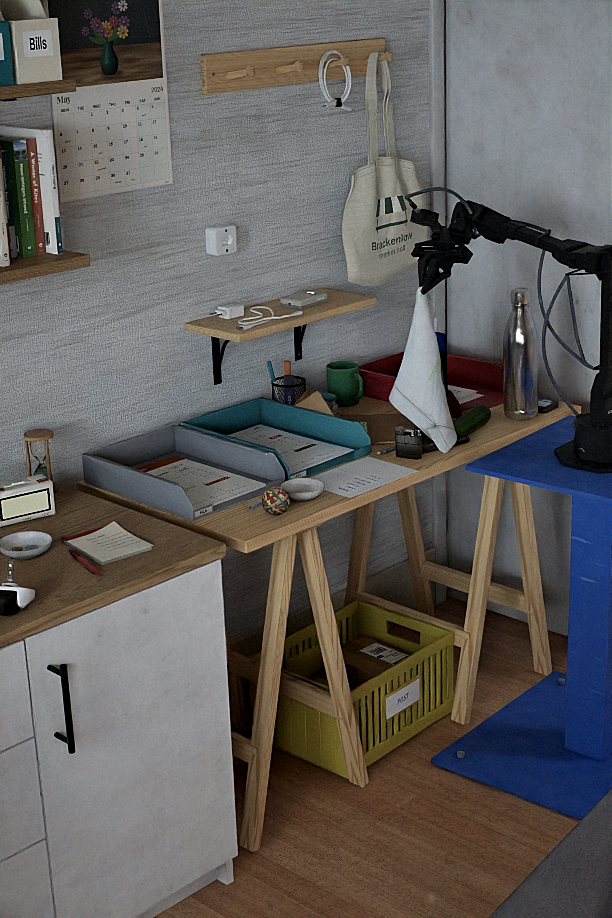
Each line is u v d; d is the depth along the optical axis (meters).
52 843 2.542
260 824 3.030
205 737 2.768
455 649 3.890
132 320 3.152
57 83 2.607
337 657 3.098
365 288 3.673
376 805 3.193
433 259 3.115
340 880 2.938
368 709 3.291
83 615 2.486
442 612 4.109
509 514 3.951
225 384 3.392
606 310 3.016
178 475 3.098
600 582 3.175
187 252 3.224
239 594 3.574
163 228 3.160
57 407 3.055
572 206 3.554
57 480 3.095
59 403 3.057
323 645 3.101
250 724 3.520
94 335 3.086
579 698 3.299
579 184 3.524
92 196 3.001
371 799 3.216
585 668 3.265
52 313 2.995
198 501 2.947
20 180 2.684
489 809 3.163
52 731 2.489
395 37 3.560
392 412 3.483
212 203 3.247
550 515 3.853
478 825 3.106
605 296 3.009
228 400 3.410
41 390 3.016
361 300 3.408
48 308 2.986
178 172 3.158
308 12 3.334
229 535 2.782
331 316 3.337
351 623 3.675
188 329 3.255
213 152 3.217
